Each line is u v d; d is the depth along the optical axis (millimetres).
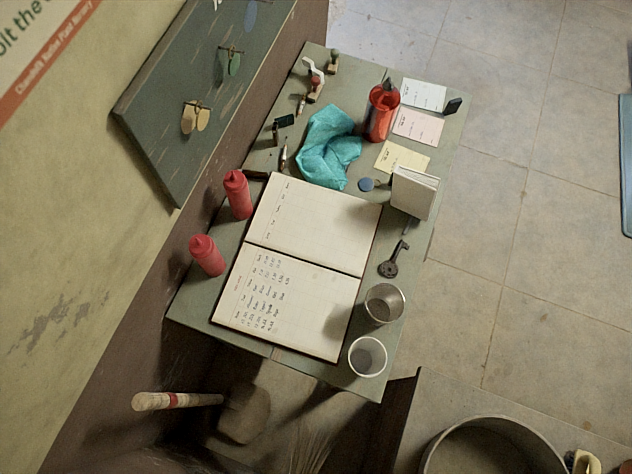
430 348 1733
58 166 502
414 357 1717
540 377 1709
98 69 509
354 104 1229
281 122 1164
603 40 2382
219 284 1022
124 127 579
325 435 1601
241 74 876
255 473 1478
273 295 1003
